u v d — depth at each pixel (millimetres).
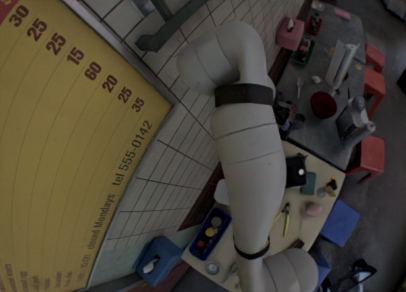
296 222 744
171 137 413
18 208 133
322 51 895
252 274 150
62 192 209
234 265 786
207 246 865
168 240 620
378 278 715
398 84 1030
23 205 142
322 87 851
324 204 712
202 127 515
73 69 153
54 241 209
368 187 1105
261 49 146
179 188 576
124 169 320
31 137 137
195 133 498
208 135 572
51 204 193
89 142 227
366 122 527
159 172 437
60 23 102
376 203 1021
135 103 272
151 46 201
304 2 884
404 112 985
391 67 1114
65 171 204
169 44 266
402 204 836
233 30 134
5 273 84
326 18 934
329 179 732
